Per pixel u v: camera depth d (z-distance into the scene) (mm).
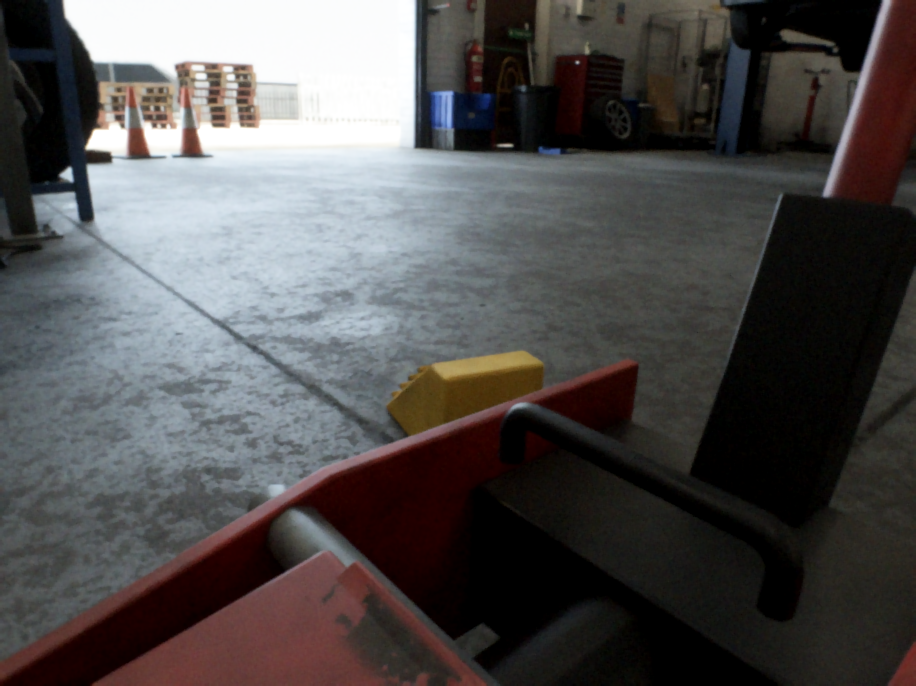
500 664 235
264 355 845
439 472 307
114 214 1947
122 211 2006
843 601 249
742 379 320
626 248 1615
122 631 222
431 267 1354
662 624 247
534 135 6065
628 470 225
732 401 323
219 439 626
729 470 320
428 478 303
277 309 1042
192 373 781
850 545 283
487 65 6629
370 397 729
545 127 6057
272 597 206
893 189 295
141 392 724
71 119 1752
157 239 1580
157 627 231
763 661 220
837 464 309
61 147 1831
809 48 6451
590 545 281
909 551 279
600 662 236
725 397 326
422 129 5998
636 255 1535
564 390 356
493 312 1056
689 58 8507
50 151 1817
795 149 9014
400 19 5859
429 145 6097
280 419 671
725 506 199
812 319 298
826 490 310
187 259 1374
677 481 213
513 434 272
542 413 258
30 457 581
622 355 880
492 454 329
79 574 436
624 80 7826
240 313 1017
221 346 873
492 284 1231
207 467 576
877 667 217
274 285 1185
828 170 5063
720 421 326
